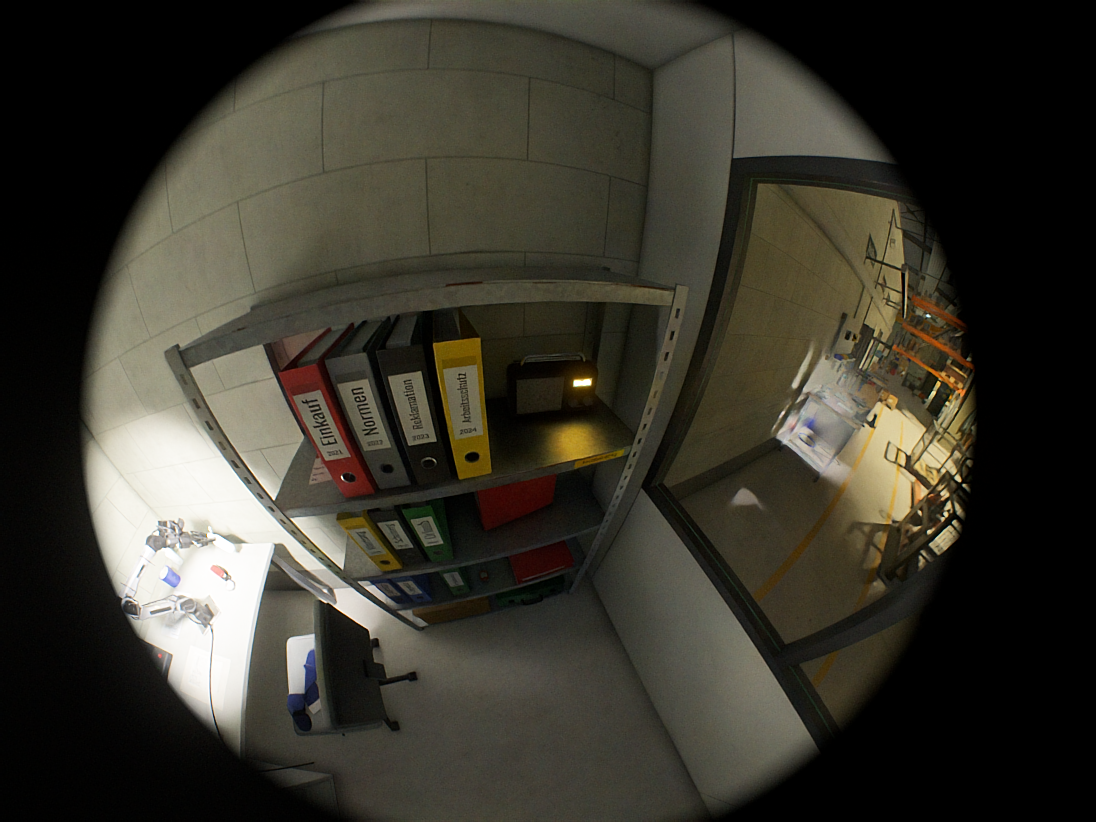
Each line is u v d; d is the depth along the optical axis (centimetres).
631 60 31.7
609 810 37.2
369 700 50.4
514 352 79.2
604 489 121.5
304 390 34.8
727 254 43.7
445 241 55.3
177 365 20.8
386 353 37.4
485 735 73.8
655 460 83.2
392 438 46.8
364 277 53.5
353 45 16.9
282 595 114.0
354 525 55.6
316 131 28.2
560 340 81.6
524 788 50.6
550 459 63.2
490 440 68.4
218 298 38.5
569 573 146.0
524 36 25.4
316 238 43.5
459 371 42.8
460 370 42.7
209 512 68.0
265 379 55.9
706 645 58.3
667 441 76.5
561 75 34.4
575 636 120.7
